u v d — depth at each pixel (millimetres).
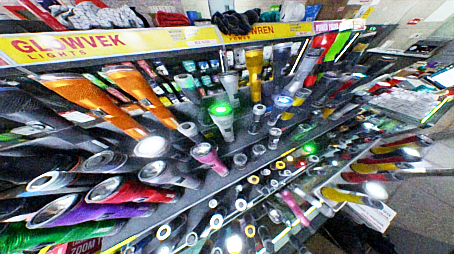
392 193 1023
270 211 241
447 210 924
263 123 341
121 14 628
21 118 123
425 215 904
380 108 724
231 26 858
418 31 2118
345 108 361
